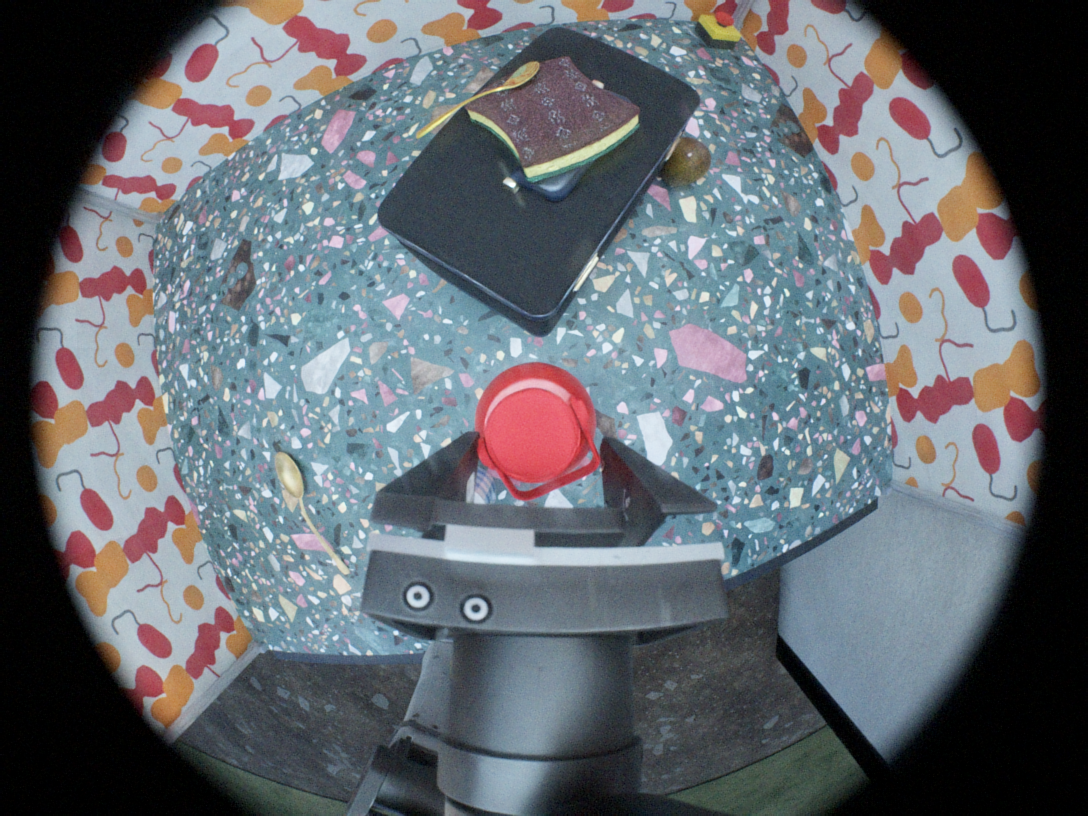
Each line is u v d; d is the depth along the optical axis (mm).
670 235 525
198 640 437
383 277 535
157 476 496
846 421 541
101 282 373
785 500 552
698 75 498
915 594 547
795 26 337
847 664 813
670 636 109
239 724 1595
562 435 175
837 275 523
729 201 519
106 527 324
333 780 1609
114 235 394
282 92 437
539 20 476
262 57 327
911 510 601
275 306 540
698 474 550
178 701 304
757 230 521
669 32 489
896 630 596
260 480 562
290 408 552
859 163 409
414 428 550
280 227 530
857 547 842
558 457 175
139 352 493
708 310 533
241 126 458
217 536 574
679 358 538
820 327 530
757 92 497
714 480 550
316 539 567
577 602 86
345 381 547
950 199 253
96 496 320
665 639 118
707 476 550
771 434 544
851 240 516
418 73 506
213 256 534
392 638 579
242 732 1606
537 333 464
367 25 373
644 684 1459
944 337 356
